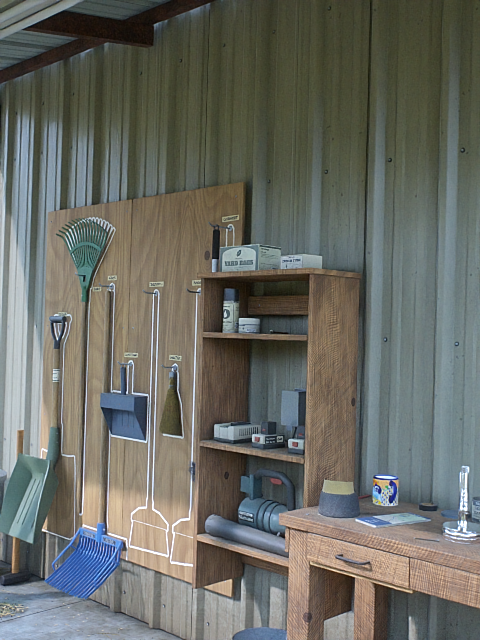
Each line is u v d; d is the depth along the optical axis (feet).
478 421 8.976
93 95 14.215
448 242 9.241
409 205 9.706
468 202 9.150
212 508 10.815
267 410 11.188
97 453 13.644
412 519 8.423
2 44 14.180
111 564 13.552
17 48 14.599
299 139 10.951
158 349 12.618
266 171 11.369
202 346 10.667
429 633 9.198
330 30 10.650
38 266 15.477
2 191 16.536
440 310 9.242
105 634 12.386
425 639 9.347
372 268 9.929
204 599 11.940
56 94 15.217
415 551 7.472
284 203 11.114
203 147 12.311
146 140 13.288
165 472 12.399
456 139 9.277
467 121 9.205
